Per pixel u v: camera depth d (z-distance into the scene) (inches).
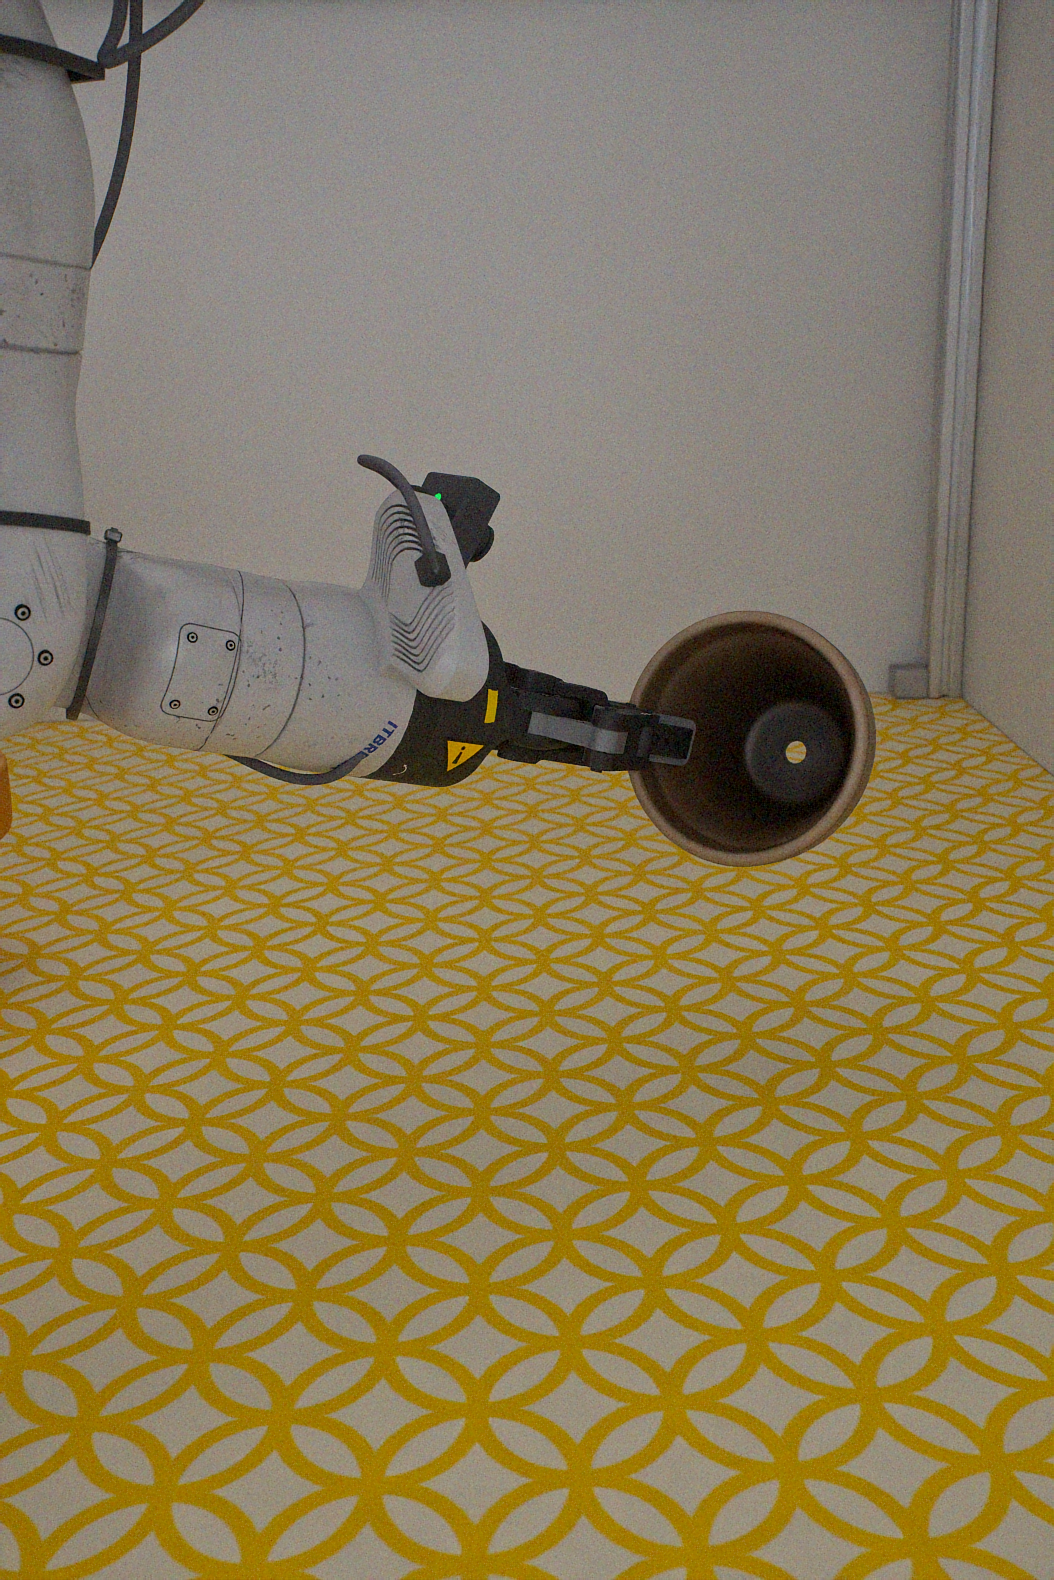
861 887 37.68
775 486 53.42
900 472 53.34
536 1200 25.10
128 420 52.45
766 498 53.54
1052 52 43.56
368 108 49.63
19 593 18.91
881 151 50.23
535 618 54.70
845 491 53.51
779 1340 21.55
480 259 51.05
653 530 53.82
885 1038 30.09
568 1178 25.69
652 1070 29.16
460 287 51.31
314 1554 18.14
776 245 51.05
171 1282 23.31
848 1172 25.58
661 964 33.75
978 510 51.84
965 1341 21.40
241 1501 18.98
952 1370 20.84
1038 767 46.48
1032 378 46.14
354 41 49.03
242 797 46.26
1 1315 22.68
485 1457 19.57
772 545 54.04
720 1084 28.56
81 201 18.62
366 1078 29.24
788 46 49.25
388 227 50.72
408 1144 26.90
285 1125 27.66
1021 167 46.44
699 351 52.03
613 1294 22.67
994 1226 23.98
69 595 19.45
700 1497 18.80
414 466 53.05
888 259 51.23
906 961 33.48
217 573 22.02
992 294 49.58
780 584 54.45
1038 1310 21.99
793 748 49.26
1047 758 46.02
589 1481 19.11
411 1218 24.72
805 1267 23.14
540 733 24.90
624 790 45.67
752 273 51.31
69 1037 31.31
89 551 21.90
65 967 34.67
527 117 49.77
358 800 45.61
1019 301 47.04
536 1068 29.39
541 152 50.09
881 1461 19.27
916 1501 18.62
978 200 49.61
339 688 22.55
